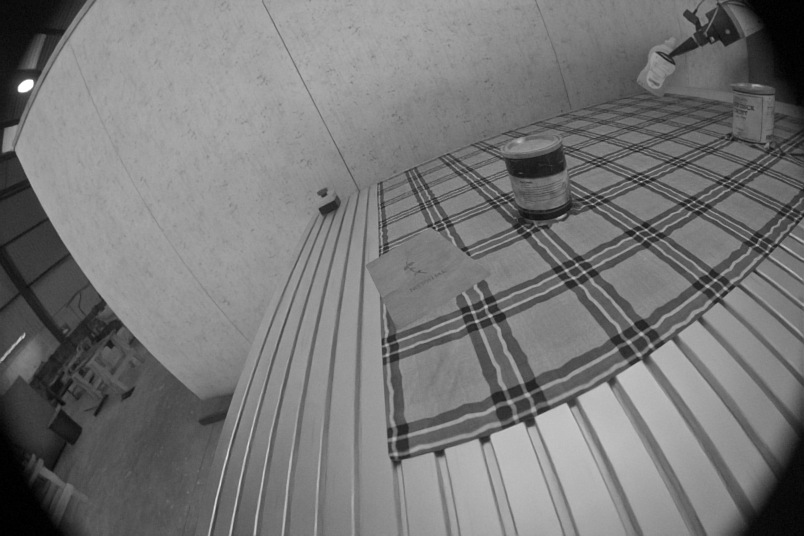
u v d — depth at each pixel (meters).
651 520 0.092
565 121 0.823
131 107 0.759
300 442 0.275
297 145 0.989
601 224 0.353
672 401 0.153
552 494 0.154
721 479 0.079
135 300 1.265
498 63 0.876
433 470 0.204
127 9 0.515
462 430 0.225
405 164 1.070
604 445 0.155
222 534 0.184
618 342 0.216
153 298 1.270
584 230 0.361
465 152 0.913
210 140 0.921
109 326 5.337
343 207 0.956
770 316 0.121
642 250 0.279
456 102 0.956
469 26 0.797
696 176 0.318
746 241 0.186
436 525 0.161
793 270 0.121
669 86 0.828
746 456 0.075
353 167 1.058
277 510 0.205
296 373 0.377
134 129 0.813
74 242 1.006
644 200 0.344
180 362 1.552
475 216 0.526
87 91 0.642
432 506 0.176
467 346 0.302
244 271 1.241
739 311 0.150
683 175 0.338
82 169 0.823
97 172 0.857
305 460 0.252
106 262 1.112
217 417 1.530
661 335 0.193
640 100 0.764
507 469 0.179
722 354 0.140
